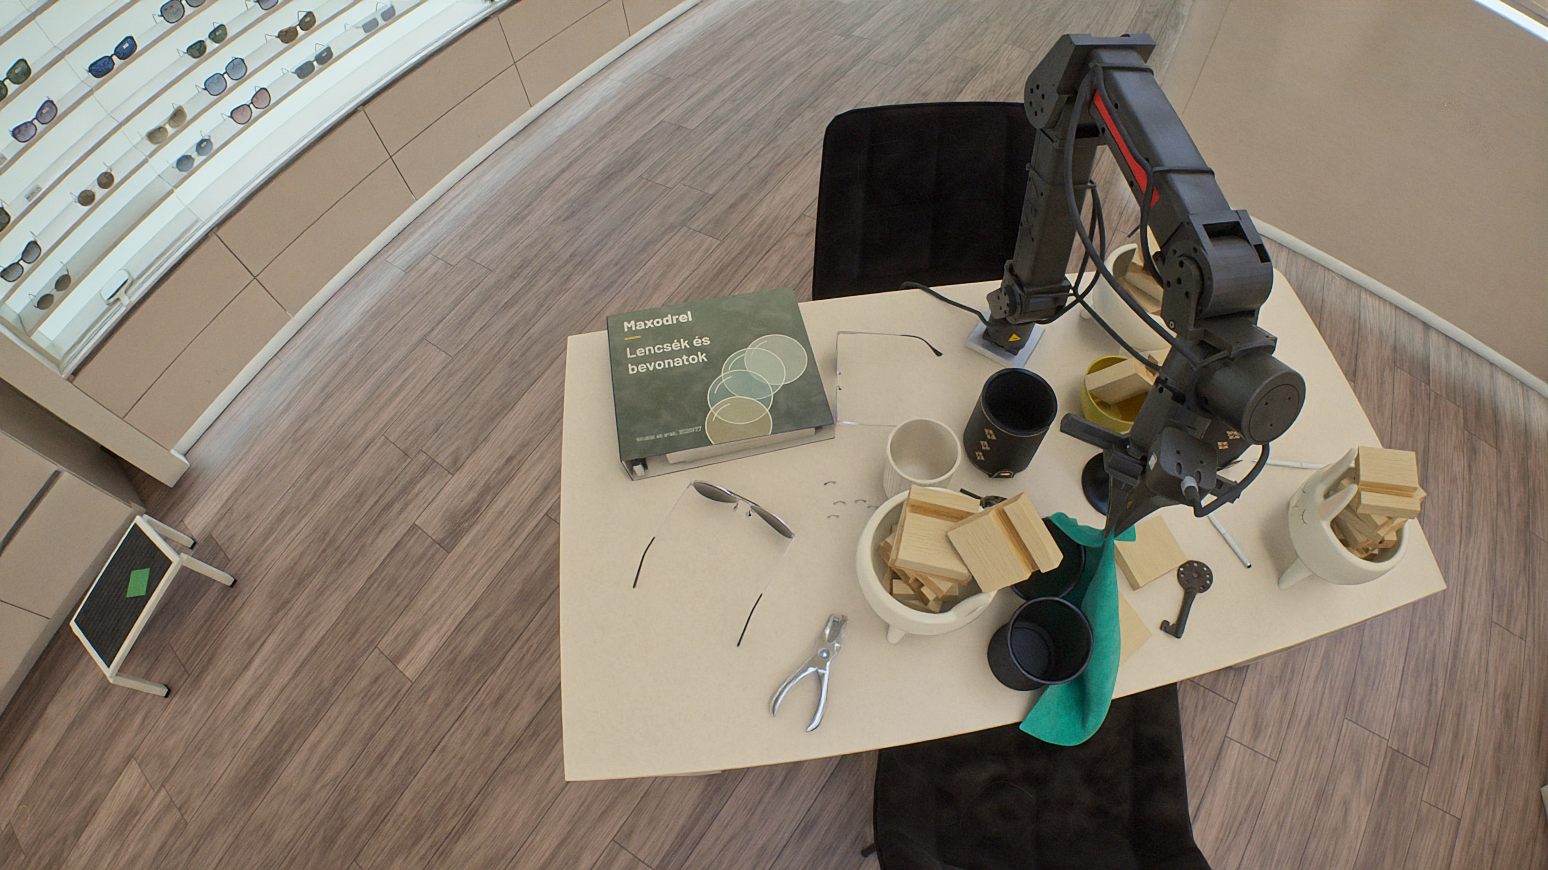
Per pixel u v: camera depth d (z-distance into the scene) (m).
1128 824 0.812
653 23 2.745
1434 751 1.141
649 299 1.942
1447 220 1.466
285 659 1.425
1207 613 0.688
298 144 1.651
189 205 1.570
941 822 0.834
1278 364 0.398
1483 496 1.456
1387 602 0.667
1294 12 1.365
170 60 1.328
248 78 1.454
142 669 1.398
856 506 0.785
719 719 0.669
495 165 2.341
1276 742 1.220
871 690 0.677
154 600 1.289
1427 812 1.073
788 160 2.235
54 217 1.226
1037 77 0.563
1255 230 0.422
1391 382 1.674
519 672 1.412
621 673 0.697
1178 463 0.434
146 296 1.444
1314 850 1.085
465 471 1.681
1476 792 1.068
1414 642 1.284
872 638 0.706
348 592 1.517
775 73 2.535
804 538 0.768
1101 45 0.488
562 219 2.149
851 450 0.823
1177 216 0.441
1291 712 1.249
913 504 0.607
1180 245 0.440
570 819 1.247
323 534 1.602
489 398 1.795
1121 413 0.823
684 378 0.825
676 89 2.513
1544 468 1.475
